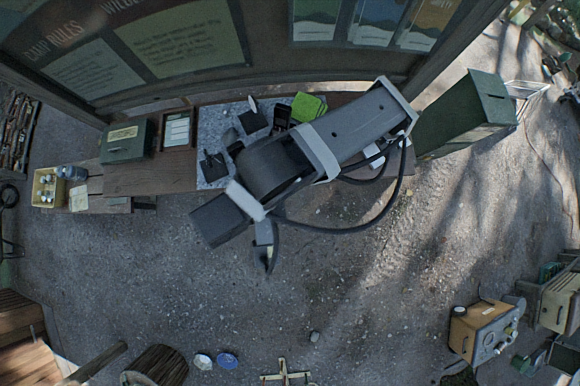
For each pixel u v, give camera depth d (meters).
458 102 0.682
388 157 0.335
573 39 1.868
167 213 1.588
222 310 1.452
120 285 1.479
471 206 1.550
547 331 1.169
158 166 0.693
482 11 0.282
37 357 0.988
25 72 0.304
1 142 1.435
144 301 1.458
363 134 0.235
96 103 0.609
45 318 1.348
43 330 1.258
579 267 0.882
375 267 1.491
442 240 1.505
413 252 1.502
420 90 0.680
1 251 1.158
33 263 1.487
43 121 1.822
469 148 1.644
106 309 1.430
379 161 0.661
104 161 0.639
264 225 0.319
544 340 1.146
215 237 0.230
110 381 1.260
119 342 1.334
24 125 1.619
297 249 1.533
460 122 0.692
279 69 0.622
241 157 0.207
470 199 1.562
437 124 0.847
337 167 0.214
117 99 0.625
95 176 1.181
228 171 0.684
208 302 1.465
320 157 0.208
